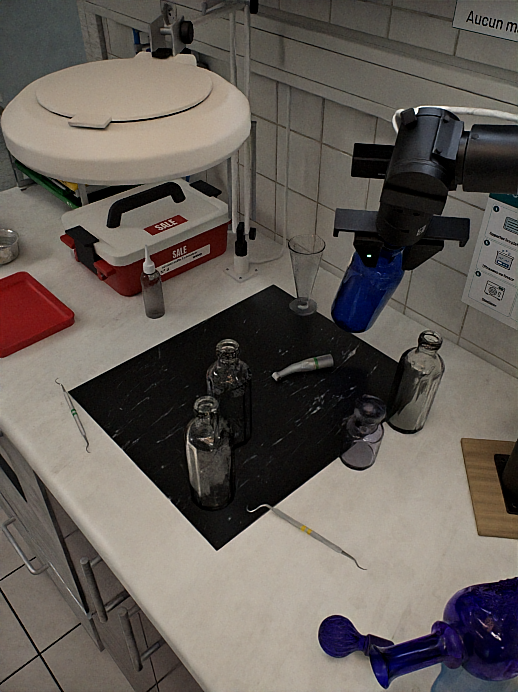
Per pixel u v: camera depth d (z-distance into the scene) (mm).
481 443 834
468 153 539
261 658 633
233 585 692
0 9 2209
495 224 855
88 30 1406
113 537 738
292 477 800
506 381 939
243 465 814
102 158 453
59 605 1610
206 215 1138
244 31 914
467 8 756
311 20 926
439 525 750
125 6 1196
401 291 1047
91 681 1472
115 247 1054
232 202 1070
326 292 1113
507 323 912
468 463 808
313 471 807
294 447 837
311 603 677
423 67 779
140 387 925
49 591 1639
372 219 706
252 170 1039
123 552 723
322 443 843
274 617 665
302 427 864
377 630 655
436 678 620
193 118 477
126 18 1210
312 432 857
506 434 859
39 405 901
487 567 709
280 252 1189
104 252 1041
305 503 773
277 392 917
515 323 901
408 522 753
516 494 758
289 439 848
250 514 758
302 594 684
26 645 1535
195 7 1047
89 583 856
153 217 1132
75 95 498
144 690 1219
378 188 985
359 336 1019
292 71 946
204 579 697
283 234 1165
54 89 508
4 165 2523
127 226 1107
